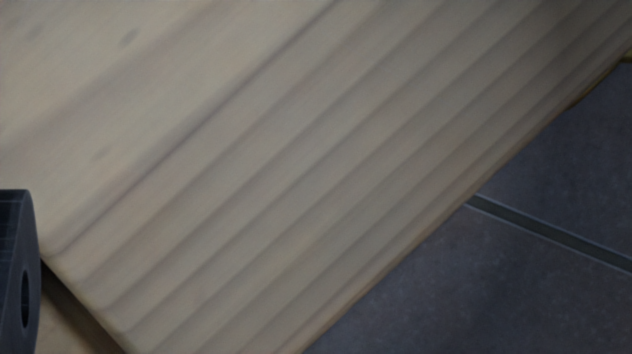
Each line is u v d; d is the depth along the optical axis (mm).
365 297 1233
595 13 370
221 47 373
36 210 370
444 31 371
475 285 1230
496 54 370
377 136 369
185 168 370
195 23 374
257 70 372
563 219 1233
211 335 365
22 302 171
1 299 157
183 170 370
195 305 366
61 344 505
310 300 365
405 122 369
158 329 365
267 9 373
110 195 370
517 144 368
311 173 368
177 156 370
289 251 366
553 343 1222
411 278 1233
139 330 365
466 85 369
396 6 372
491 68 369
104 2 375
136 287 367
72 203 370
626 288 1225
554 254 1230
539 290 1227
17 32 375
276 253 366
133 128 371
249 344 364
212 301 366
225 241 367
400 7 372
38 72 374
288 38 372
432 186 367
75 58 374
